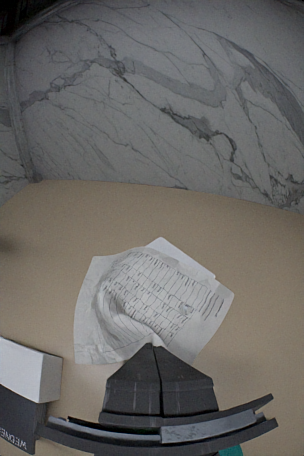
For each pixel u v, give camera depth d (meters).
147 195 0.507
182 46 0.230
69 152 0.533
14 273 0.282
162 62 0.276
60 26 0.169
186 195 0.509
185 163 0.476
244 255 0.328
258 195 0.472
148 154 0.484
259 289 0.263
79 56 0.272
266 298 0.247
